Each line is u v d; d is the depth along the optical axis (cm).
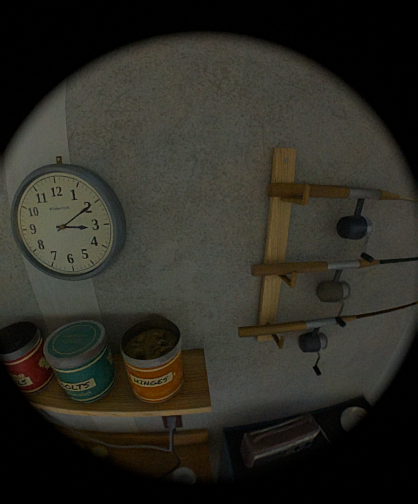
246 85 33.8
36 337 39.4
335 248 47.9
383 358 68.8
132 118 34.1
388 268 52.3
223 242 44.4
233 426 71.7
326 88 34.6
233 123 36.1
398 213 46.4
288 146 38.5
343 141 38.9
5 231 38.2
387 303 57.3
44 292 44.1
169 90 33.0
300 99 35.3
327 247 47.5
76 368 34.6
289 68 32.9
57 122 32.4
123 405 38.4
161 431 68.6
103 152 35.6
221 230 43.4
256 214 42.9
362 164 41.0
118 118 33.8
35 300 44.7
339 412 71.9
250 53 31.5
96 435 64.1
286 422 59.1
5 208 36.5
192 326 51.7
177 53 30.6
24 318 46.1
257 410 69.0
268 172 40.0
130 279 45.3
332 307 54.6
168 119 34.8
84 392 36.9
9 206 36.5
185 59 31.2
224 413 67.4
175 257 44.5
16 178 34.8
